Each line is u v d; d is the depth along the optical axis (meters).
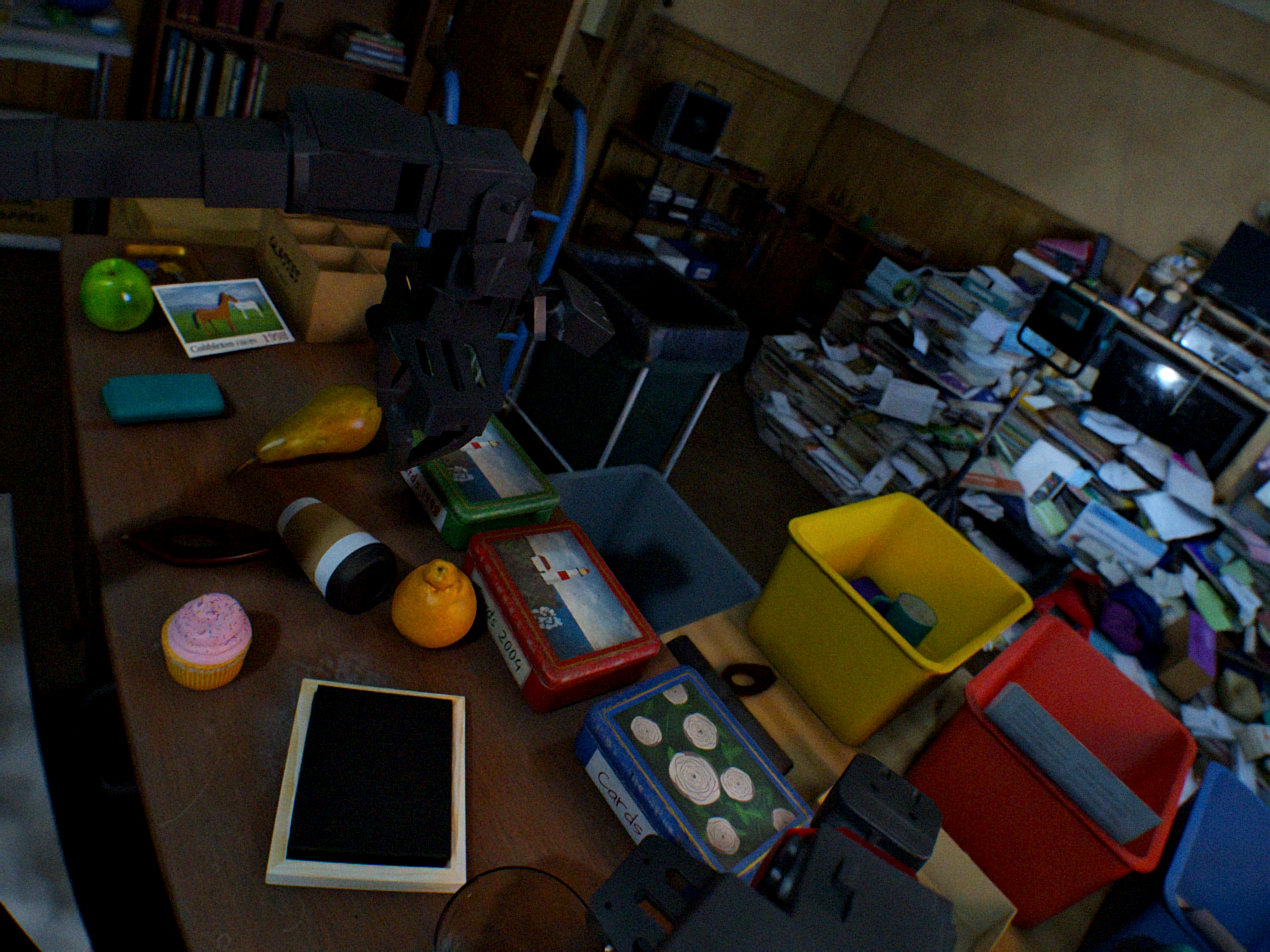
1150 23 3.338
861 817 0.279
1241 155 3.101
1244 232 2.916
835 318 3.732
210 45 2.382
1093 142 3.595
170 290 0.787
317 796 0.429
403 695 0.519
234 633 0.478
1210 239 3.230
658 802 0.501
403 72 2.681
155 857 0.507
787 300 4.517
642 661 0.629
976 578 1.219
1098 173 3.589
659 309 1.862
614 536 1.662
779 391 3.315
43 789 0.388
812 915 0.165
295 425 0.687
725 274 4.278
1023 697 0.794
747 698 1.010
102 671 0.721
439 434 0.400
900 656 0.921
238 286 0.870
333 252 0.937
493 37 2.634
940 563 1.265
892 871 0.193
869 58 4.513
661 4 3.429
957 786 0.880
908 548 1.308
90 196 0.258
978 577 1.216
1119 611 2.263
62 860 0.360
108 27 1.818
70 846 0.805
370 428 0.735
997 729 0.833
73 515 1.052
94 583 0.657
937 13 4.165
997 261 3.996
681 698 0.593
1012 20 3.849
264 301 0.890
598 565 0.692
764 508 2.589
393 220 0.343
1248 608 2.389
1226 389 3.186
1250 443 2.756
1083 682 1.098
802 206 4.433
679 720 0.572
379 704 0.504
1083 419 3.088
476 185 0.349
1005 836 0.834
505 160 0.353
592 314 0.461
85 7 1.887
